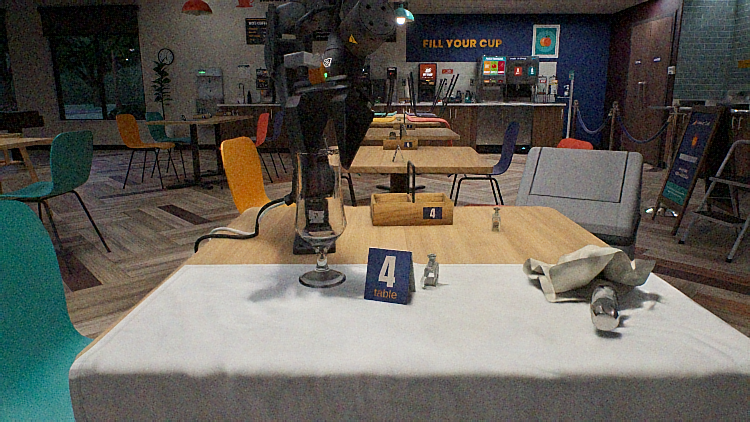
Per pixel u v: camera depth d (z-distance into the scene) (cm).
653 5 720.9
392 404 49.7
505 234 97.6
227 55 907.2
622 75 824.7
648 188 547.0
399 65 897.9
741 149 529.2
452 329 58.1
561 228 101.8
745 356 50.7
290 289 70.1
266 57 96.7
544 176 157.3
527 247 89.3
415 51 891.8
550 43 877.5
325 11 71.1
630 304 64.6
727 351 52.0
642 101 753.3
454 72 896.7
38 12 894.1
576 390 49.2
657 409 49.4
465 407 49.7
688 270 291.5
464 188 549.0
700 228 383.0
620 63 832.2
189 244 346.3
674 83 667.9
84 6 887.0
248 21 891.3
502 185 566.5
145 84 925.7
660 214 421.9
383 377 49.3
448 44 884.7
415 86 905.3
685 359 50.5
